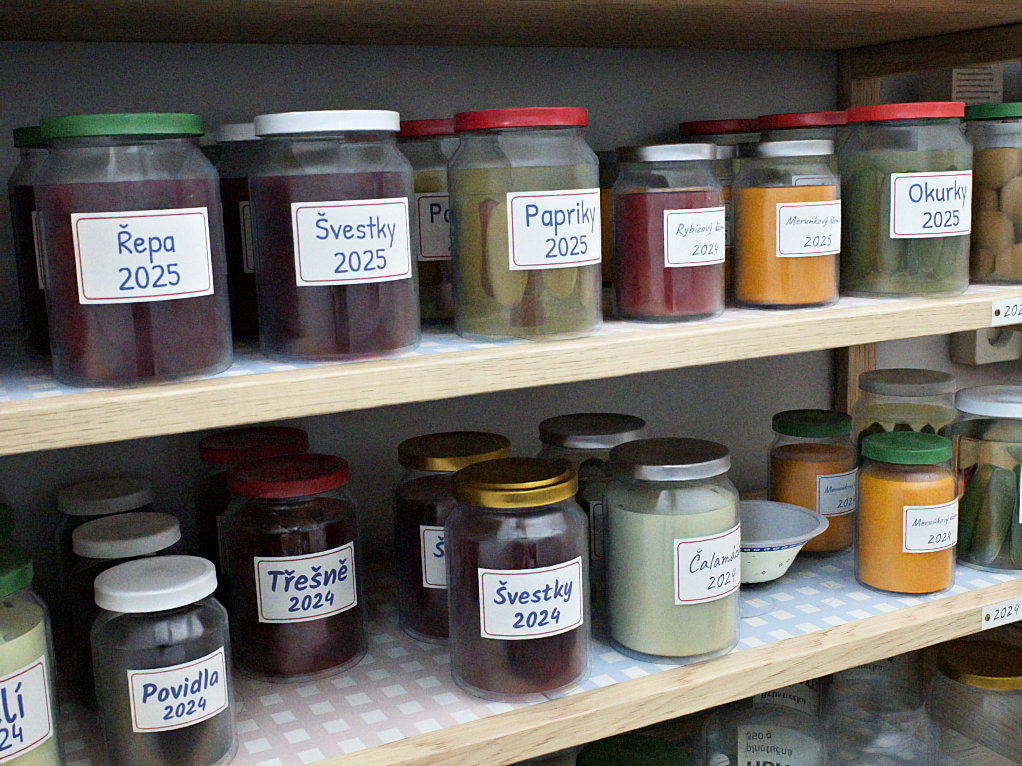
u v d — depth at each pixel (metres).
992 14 0.927
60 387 0.619
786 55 1.164
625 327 0.764
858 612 0.880
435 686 0.781
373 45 0.977
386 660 0.826
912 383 1.023
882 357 1.275
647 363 0.724
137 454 0.937
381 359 0.675
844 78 1.186
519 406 1.085
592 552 0.884
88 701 0.779
